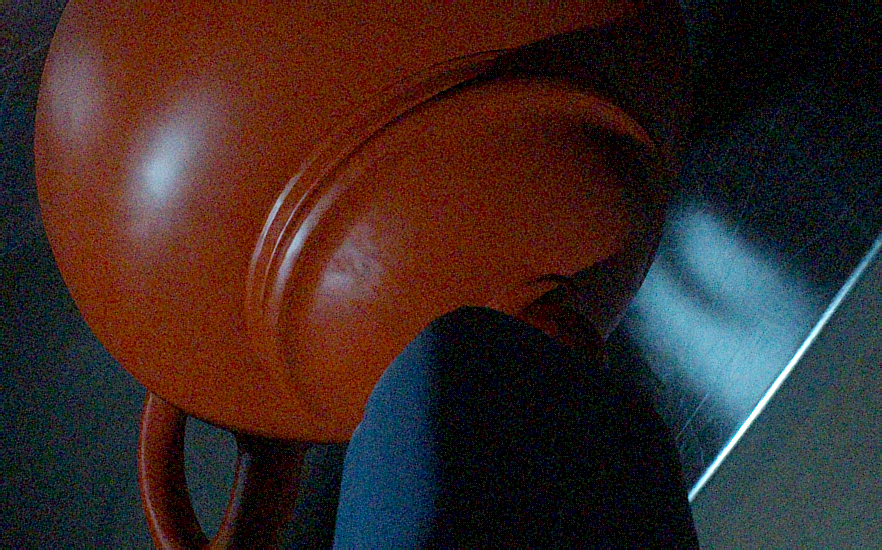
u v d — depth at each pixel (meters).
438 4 0.100
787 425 0.195
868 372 0.212
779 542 0.224
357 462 0.059
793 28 0.189
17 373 0.172
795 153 0.187
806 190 0.184
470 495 0.050
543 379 0.060
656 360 0.207
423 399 0.056
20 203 0.153
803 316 0.183
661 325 0.207
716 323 0.197
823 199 0.182
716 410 0.195
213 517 0.218
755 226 0.192
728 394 0.193
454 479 0.051
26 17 0.136
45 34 0.139
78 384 0.180
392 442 0.055
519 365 0.060
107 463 0.194
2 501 0.188
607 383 0.065
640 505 0.056
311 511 0.231
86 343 0.175
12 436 0.180
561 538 0.051
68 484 0.193
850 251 0.177
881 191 0.173
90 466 0.193
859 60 0.178
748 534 0.230
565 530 0.051
